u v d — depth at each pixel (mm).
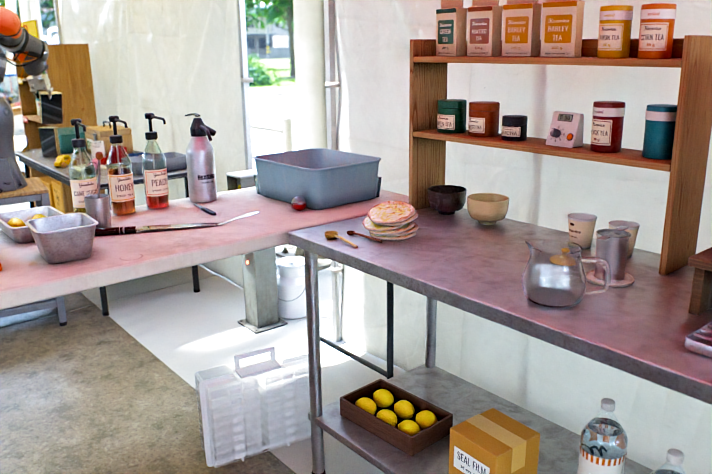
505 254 1640
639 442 1941
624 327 1207
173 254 1682
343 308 2984
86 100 4678
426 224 1924
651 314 1263
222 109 3574
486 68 2143
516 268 1536
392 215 1781
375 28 2531
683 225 1479
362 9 2547
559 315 1266
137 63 4314
